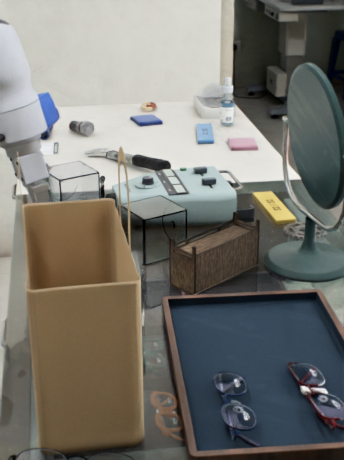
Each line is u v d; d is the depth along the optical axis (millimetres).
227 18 3224
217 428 867
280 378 953
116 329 796
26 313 1139
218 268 1181
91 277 1020
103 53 3170
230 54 3281
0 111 1177
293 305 1118
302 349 1012
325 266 1212
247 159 1733
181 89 3268
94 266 1015
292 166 4506
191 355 1001
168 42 3189
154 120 1991
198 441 847
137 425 842
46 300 770
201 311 1104
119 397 826
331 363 982
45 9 3078
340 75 6308
